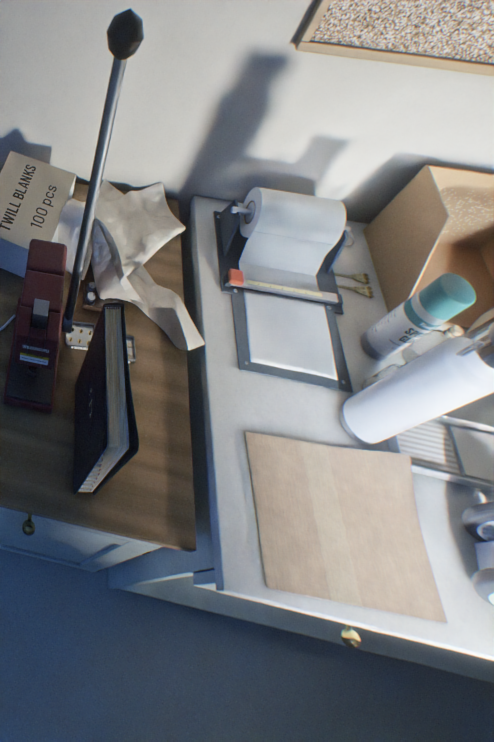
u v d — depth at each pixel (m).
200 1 0.732
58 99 0.921
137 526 0.721
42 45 0.841
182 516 0.728
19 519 0.909
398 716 1.302
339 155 0.891
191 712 1.303
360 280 0.920
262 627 1.402
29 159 0.985
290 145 0.895
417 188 0.856
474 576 0.636
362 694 1.325
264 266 0.933
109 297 0.881
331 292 0.905
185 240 1.096
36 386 0.800
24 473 0.759
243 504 0.719
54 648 1.373
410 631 0.640
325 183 0.946
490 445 0.755
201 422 0.855
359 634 1.312
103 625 1.402
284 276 0.922
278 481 0.732
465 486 0.734
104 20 0.784
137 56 0.821
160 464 0.767
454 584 0.668
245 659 1.363
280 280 0.917
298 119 0.851
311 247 0.891
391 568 0.673
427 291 0.723
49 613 1.416
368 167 0.898
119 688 1.328
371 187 0.931
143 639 1.385
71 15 0.789
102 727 1.286
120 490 0.747
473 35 0.683
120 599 1.435
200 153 0.951
